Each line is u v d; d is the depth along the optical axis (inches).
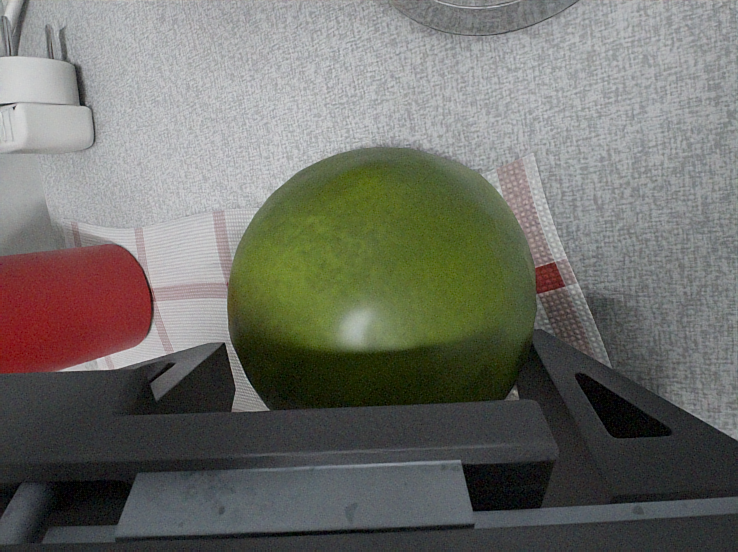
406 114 5.81
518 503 2.56
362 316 3.22
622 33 4.47
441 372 3.35
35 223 12.87
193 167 8.03
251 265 3.72
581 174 4.90
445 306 3.32
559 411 3.89
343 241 3.36
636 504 2.34
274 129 6.95
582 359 4.22
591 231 4.95
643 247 4.72
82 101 9.43
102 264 8.69
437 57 5.47
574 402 3.79
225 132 7.48
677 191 4.48
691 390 4.72
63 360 8.13
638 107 4.52
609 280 4.94
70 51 9.35
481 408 2.49
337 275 3.29
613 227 4.83
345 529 2.09
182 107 7.91
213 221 7.93
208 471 2.35
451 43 5.35
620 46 4.50
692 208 4.44
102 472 2.35
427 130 5.70
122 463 2.31
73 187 10.20
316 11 6.21
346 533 2.11
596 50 4.62
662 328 4.76
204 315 8.55
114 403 2.61
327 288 3.28
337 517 2.13
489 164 5.38
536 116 5.02
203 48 7.40
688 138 4.35
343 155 4.18
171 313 9.08
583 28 4.64
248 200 7.49
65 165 10.22
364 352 3.25
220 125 7.51
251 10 6.77
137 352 9.97
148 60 8.15
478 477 2.43
